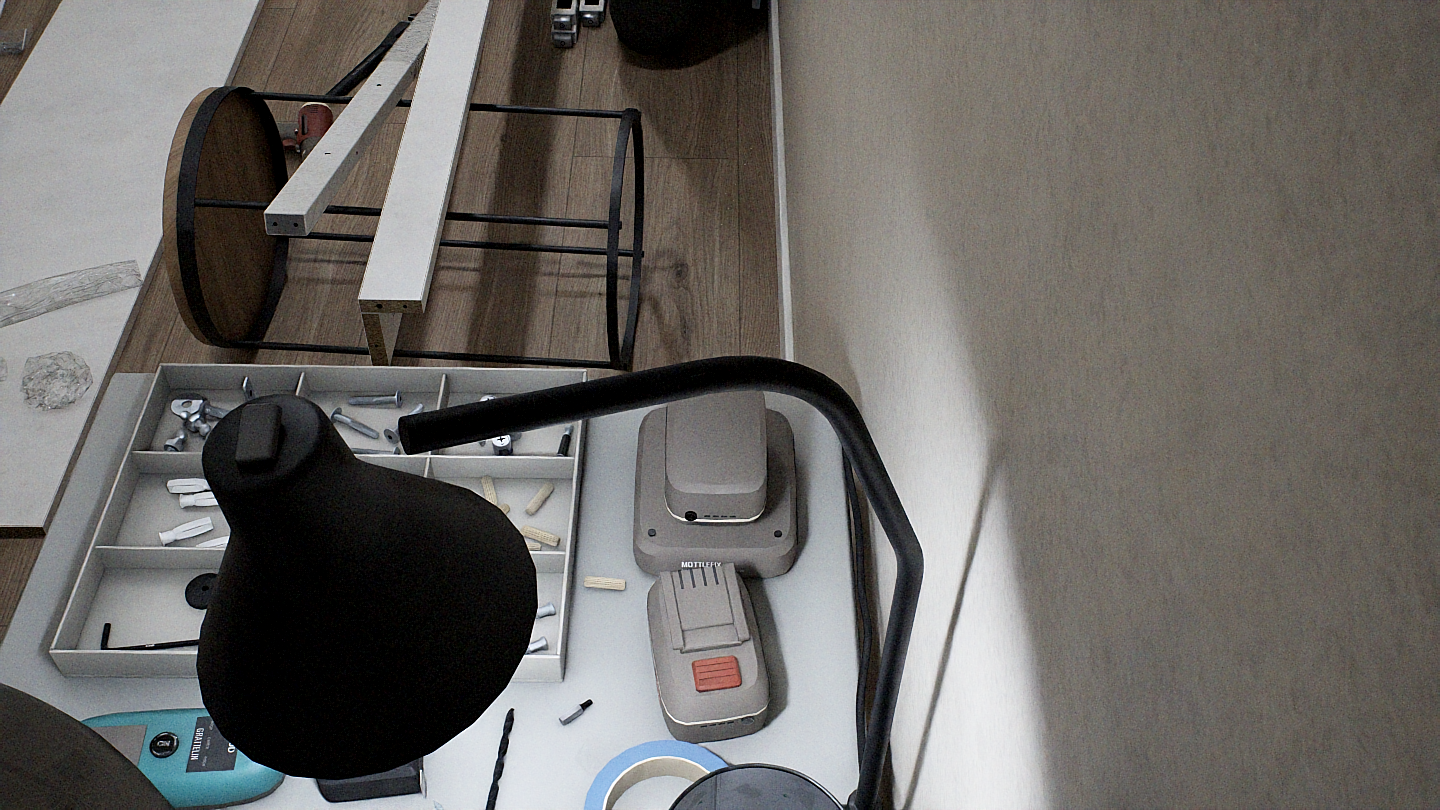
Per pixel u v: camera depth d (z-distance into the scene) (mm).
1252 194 343
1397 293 270
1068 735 507
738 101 2701
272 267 2314
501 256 2382
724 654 930
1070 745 504
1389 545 272
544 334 2256
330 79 2725
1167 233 406
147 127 2573
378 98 2025
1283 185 324
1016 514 596
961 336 730
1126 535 441
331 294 2310
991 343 653
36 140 2541
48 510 1967
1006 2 630
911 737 884
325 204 1722
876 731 784
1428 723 256
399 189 1782
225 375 1134
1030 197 578
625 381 488
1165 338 406
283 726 468
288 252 2379
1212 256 369
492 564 496
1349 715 288
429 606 467
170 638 984
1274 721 325
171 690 959
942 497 781
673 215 2465
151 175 2478
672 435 1000
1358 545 285
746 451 990
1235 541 351
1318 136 306
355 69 2723
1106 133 469
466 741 937
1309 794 306
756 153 2590
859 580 1031
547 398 474
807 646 993
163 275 2334
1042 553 550
